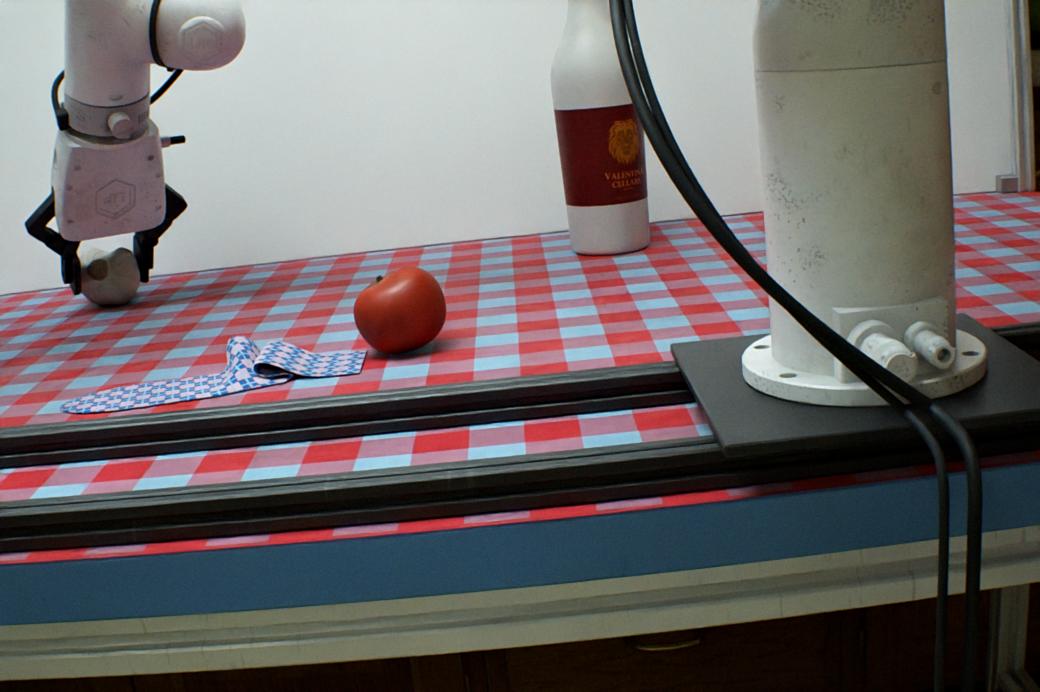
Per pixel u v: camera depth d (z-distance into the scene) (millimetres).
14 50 1224
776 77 561
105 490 640
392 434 685
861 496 542
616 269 1057
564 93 1090
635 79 506
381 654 573
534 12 1216
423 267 1161
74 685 1538
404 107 1240
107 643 582
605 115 1082
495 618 576
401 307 825
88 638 582
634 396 680
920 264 560
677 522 545
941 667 502
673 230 1214
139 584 554
